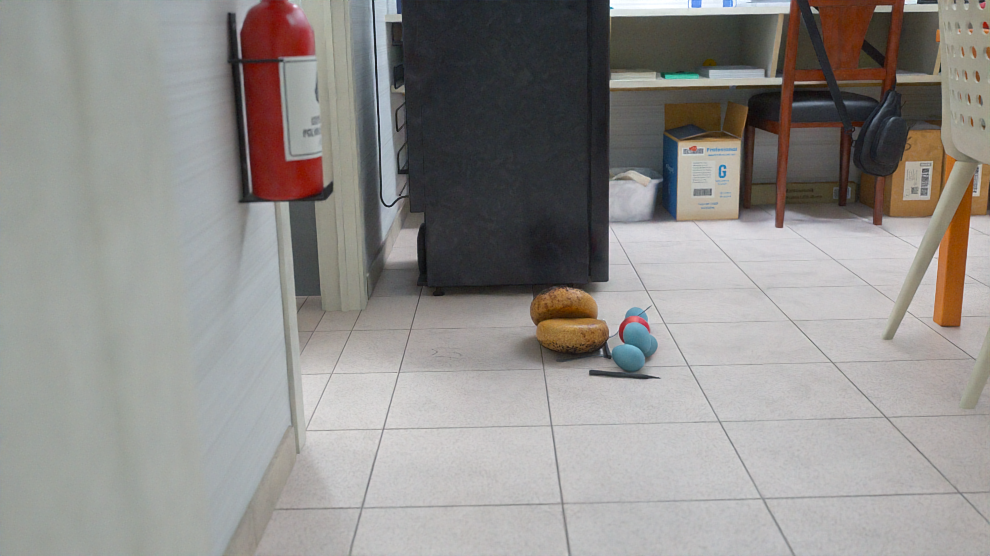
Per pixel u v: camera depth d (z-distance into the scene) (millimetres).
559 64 2753
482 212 2853
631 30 4135
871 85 4171
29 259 473
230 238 1467
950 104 2270
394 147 3825
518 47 2741
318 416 2059
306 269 2959
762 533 1550
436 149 2809
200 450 708
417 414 2058
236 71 1504
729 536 1544
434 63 2751
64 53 522
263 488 1586
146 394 611
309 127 1499
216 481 1366
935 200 3933
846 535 1536
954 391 2109
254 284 1605
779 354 2370
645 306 2792
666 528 1573
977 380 2000
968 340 2436
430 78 2761
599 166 2822
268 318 1697
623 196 3917
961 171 2319
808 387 2155
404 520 1619
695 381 2208
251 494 1553
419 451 1880
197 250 1305
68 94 526
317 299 2940
